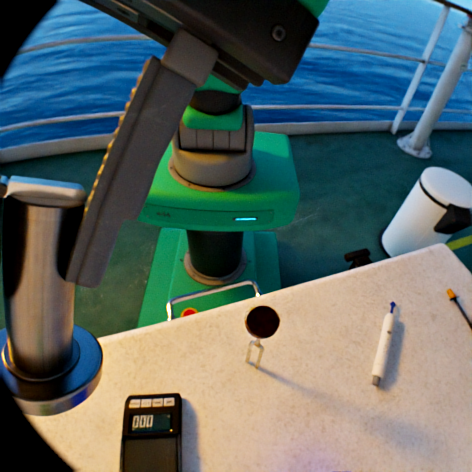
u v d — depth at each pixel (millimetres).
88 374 95
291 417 334
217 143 515
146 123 74
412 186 1870
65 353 92
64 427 271
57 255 79
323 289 472
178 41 68
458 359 423
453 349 434
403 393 375
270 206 574
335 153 1980
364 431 334
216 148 524
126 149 75
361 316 449
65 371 91
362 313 454
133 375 332
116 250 1133
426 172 1161
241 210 562
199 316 404
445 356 424
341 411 348
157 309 866
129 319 954
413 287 509
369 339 424
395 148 2208
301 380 367
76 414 286
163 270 965
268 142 707
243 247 960
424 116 2057
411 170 2015
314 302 452
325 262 1291
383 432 336
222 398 335
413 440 333
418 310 476
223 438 305
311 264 1268
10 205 69
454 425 352
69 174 1381
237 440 306
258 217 586
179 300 433
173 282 824
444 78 1834
